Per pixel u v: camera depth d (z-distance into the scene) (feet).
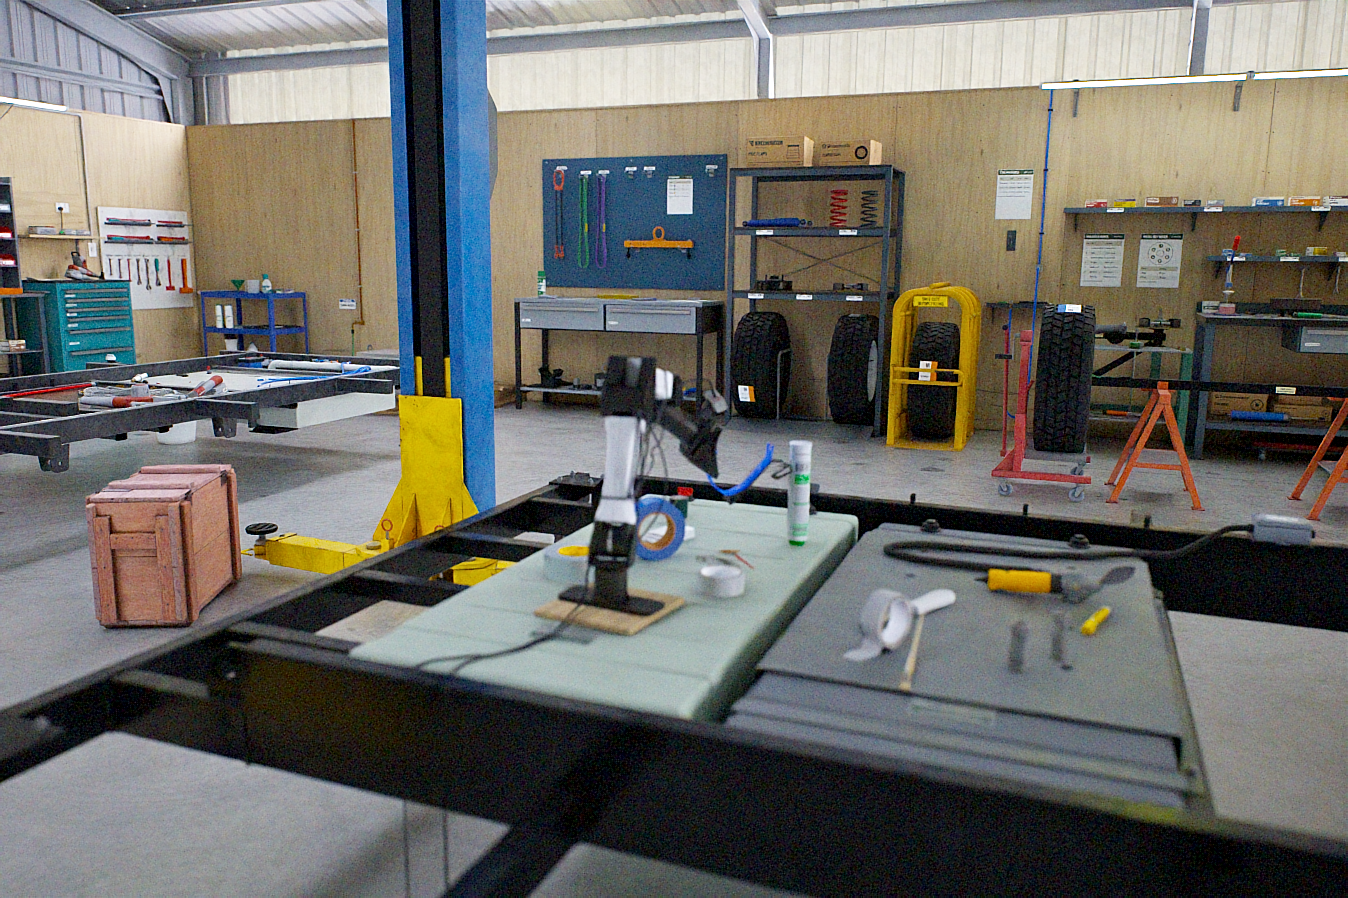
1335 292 22.142
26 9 28.347
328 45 31.321
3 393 17.990
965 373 22.162
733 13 26.696
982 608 6.448
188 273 33.020
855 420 24.180
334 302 31.596
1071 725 4.886
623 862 6.997
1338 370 22.352
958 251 24.789
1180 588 8.225
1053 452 18.151
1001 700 5.098
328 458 20.884
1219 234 22.753
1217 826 3.875
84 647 10.724
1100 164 23.382
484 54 12.022
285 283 32.150
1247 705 9.593
